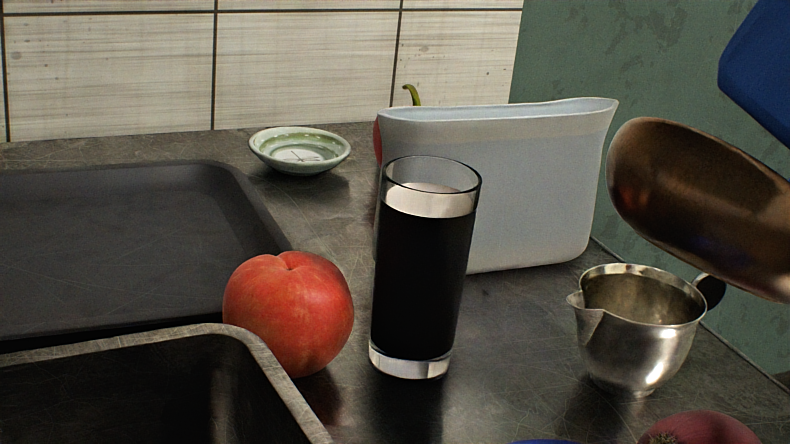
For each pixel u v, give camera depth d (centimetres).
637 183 46.5
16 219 81.8
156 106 102.8
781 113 45.8
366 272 80.5
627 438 64.1
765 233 43.2
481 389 67.4
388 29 109.8
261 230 81.8
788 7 45.9
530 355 71.8
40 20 94.4
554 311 77.9
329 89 110.0
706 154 44.1
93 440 50.9
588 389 68.7
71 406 49.7
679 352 65.7
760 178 43.0
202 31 101.4
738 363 73.7
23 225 81.0
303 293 62.7
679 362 66.5
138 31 98.7
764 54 46.9
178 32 100.4
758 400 69.5
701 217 44.3
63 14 95.1
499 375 69.1
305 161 97.6
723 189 43.6
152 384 51.4
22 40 94.5
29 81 96.4
